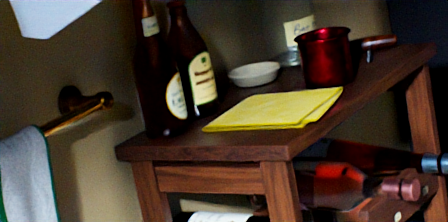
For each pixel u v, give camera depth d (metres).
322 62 1.725
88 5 0.060
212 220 1.706
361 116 2.333
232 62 1.937
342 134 2.263
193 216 1.731
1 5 1.485
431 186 1.930
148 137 1.678
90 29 1.631
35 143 1.420
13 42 1.502
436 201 1.970
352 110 1.655
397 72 1.784
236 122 1.638
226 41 1.923
